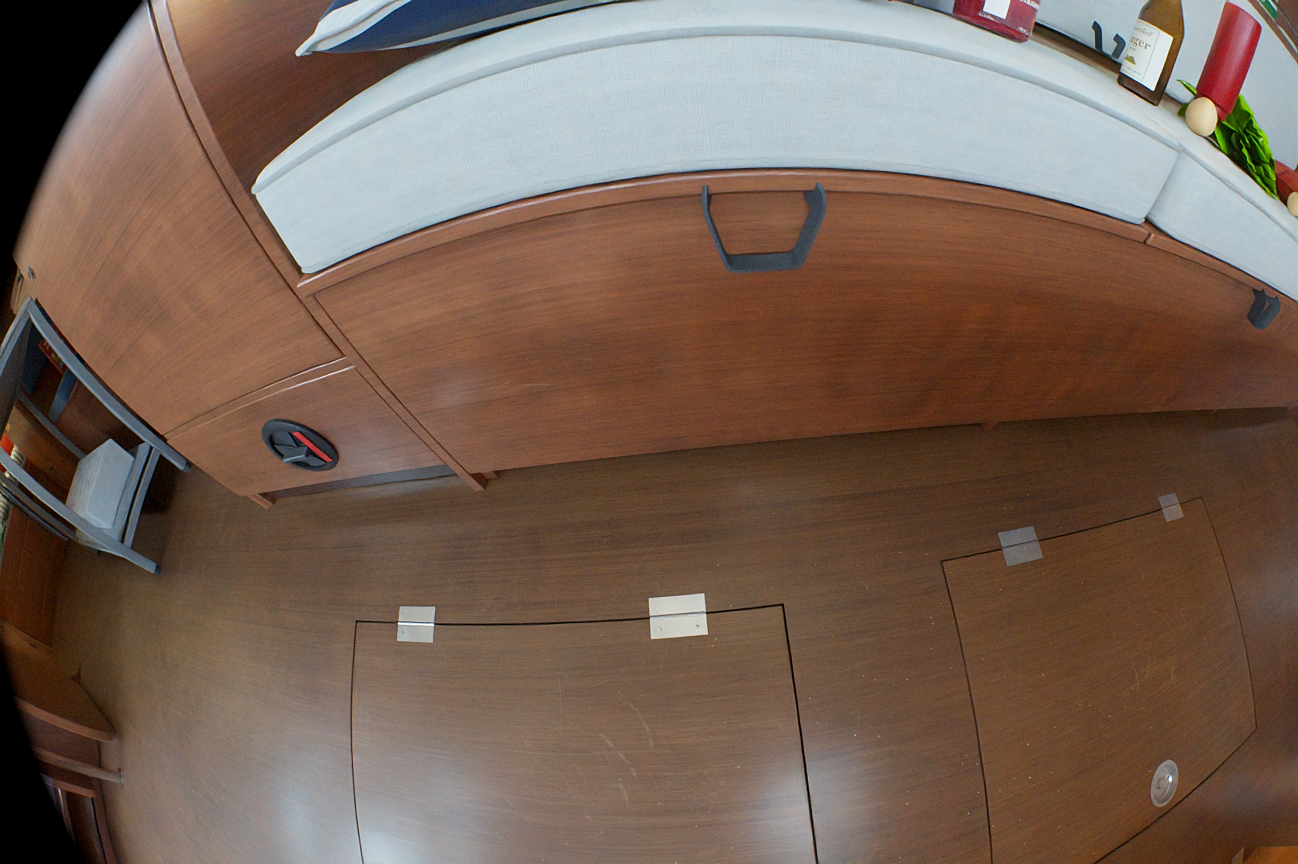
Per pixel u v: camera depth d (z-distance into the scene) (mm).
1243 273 244
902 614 453
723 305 320
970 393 452
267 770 310
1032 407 489
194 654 362
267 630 411
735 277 297
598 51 140
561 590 467
